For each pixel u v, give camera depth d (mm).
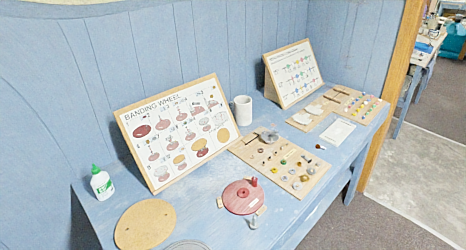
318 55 1839
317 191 943
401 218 1805
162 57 1044
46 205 901
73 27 757
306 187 942
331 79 1840
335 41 1711
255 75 1567
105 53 857
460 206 1920
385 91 1585
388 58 1519
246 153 1089
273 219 834
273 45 1600
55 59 753
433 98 3455
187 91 1033
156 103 942
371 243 1636
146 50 978
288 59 1493
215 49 1248
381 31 1488
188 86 1040
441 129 2810
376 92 1650
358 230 1725
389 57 1513
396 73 1503
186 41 1106
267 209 868
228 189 917
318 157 1101
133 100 1008
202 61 1212
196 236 765
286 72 1465
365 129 1290
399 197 1977
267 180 980
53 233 962
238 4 1259
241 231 791
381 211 1864
